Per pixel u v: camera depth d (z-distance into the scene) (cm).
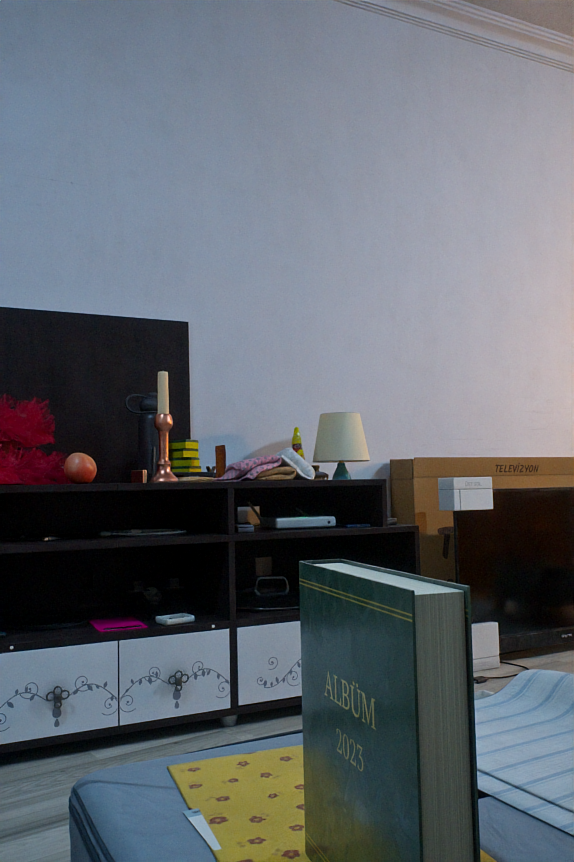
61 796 152.0
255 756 87.7
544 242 326.4
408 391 289.2
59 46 240.1
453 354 300.0
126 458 236.9
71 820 81.8
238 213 263.3
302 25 280.6
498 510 258.7
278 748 90.2
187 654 188.2
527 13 311.3
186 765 85.4
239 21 269.1
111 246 242.6
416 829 45.4
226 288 259.1
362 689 53.0
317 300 274.6
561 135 335.9
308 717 63.5
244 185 265.1
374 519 220.4
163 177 252.1
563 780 78.1
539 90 332.0
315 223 276.6
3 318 224.7
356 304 281.8
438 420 294.4
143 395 241.2
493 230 314.2
